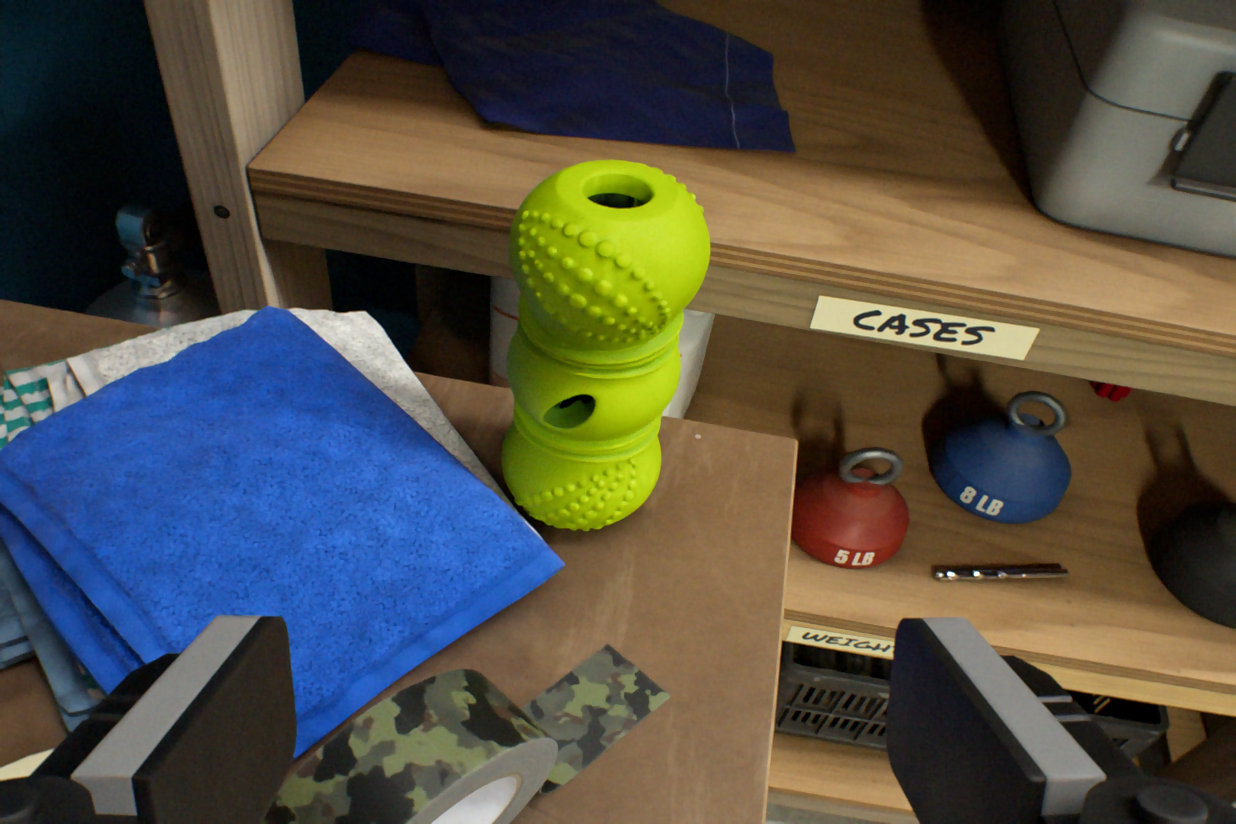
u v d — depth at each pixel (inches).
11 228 32.45
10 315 18.37
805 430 37.22
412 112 23.75
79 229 36.25
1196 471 37.64
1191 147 20.01
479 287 41.58
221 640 4.11
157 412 14.10
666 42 26.00
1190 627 32.14
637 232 11.39
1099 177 21.53
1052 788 3.15
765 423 37.29
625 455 14.43
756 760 13.39
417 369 37.62
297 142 22.30
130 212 29.62
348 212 21.99
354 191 21.46
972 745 3.62
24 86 31.38
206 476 13.39
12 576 13.59
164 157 40.92
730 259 21.22
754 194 22.47
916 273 20.82
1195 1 19.98
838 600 31.71
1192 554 32.27
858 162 24.03
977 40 30.55
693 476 17.08
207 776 3.55
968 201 23.21
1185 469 37.66
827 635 32.13
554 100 24.03
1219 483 37.27
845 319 21.96
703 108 24.46
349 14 40.27
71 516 12.89
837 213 22.23
